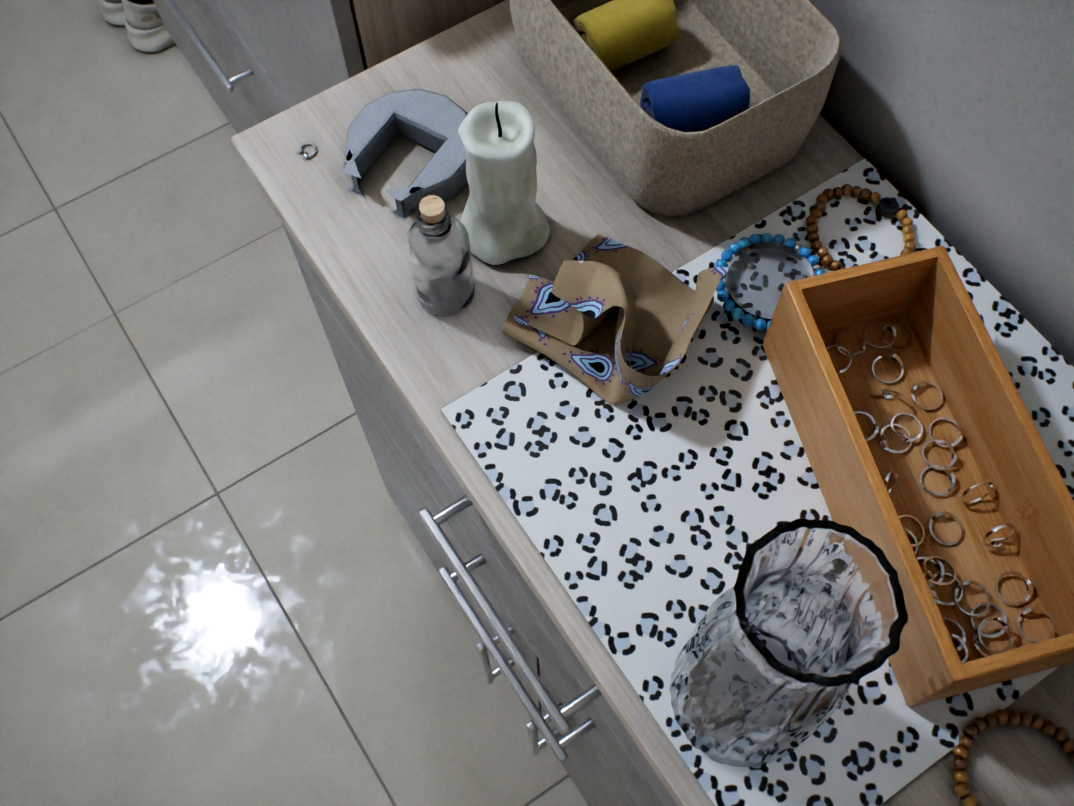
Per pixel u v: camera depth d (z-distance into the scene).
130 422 1.592
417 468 0.969
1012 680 0.608
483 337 0.710
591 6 0.825
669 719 0.601
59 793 1.370
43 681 1.430
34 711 1.414
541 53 0.751
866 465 0.581
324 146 0.779
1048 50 0.595
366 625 1.457
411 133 0.769
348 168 0.741
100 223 1.745
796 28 0.723
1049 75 0.604
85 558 1.503
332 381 1.617
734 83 0.736
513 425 0.680
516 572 0.764
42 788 1.372
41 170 1.792
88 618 1.466
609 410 0.683
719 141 0.670
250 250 1.719
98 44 1.910
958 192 0.720
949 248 0.732
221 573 1.491
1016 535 0.625
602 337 0.701
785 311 0.642
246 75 1.289
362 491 1.540
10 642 1.453
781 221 0.743
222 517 1.526
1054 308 0.698
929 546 0.630
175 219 1.747
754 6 0.752
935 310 0.656
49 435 1.584
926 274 0.654
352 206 0.756
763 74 0.781
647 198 0.729
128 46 1.907
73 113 1.844
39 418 1.596
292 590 1.479
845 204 0.749
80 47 1.907
